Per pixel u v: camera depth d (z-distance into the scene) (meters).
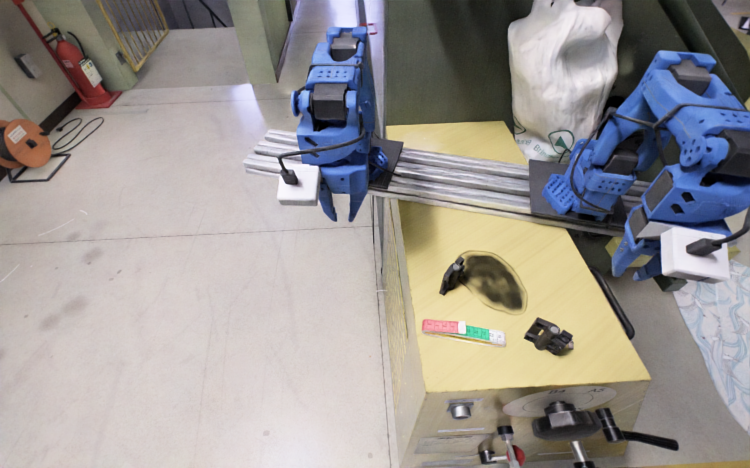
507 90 0.755
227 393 1.159
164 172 1.955
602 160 0.452
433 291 0.509
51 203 1.804
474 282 0.517
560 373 0.427
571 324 0.470
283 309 1.363
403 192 0.622
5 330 1.330
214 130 2.232
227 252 1.560
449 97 0.761
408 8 0.627
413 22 0.644
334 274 1.468
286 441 1.062
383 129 0.910
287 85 2.624
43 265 1.535
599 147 0.444
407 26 0.649
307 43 3.165
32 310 1.385
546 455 0.873
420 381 0.455
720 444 1.031
